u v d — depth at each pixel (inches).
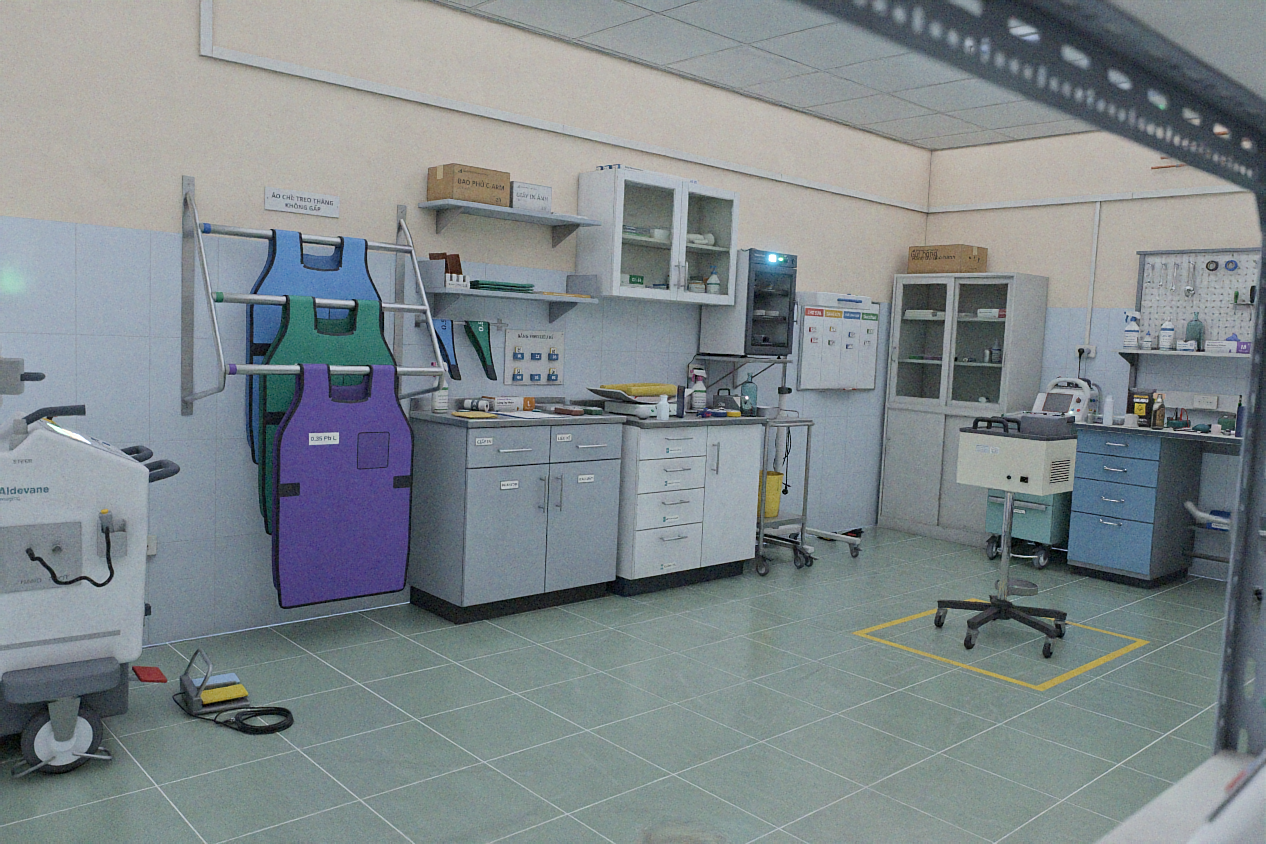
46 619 107.14
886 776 116.52
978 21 22.98
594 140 199.46
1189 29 25.96
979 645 170.09
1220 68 29.28
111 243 142.18
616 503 187.34
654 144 210.98
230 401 155.63
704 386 219.69
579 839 98.82
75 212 138.80
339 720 125.67
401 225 171.57
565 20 180.01
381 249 165.75
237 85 152.01
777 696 141.22
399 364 174.68
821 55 194.63
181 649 149.70
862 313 265.97
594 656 155.10
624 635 166.67
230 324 154.54
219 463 155.36
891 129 257.87
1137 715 140.14
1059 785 116.20
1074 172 252.64
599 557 185.69
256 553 160.67
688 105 216.65
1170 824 34.04
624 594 190.88
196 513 153.68
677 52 197.00
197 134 148.75
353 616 170.51
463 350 183.58
